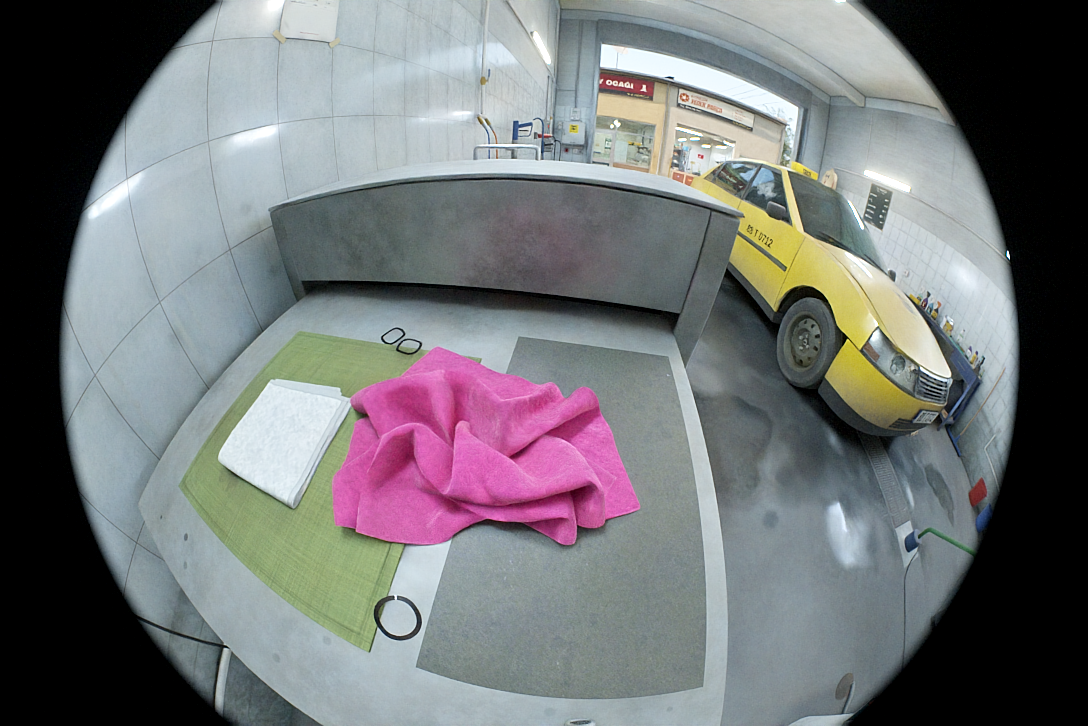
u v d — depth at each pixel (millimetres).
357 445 233
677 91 7274
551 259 395
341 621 126
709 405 1424
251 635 78
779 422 1317
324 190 379
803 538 783
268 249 457
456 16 727
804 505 908
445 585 169
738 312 2279
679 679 105
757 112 6758
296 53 251
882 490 815
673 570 180
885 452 1015
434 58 776
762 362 1738
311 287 516
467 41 931
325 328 410
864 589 443
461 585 171
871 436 1146
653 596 165
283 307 545
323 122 468
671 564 185
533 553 196
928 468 747
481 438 273
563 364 368
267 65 204
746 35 1777
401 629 136
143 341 165
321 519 189
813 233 2182
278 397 277
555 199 340
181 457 175
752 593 664
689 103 7449
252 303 444
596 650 134
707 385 1543
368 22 372
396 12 431
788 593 614
